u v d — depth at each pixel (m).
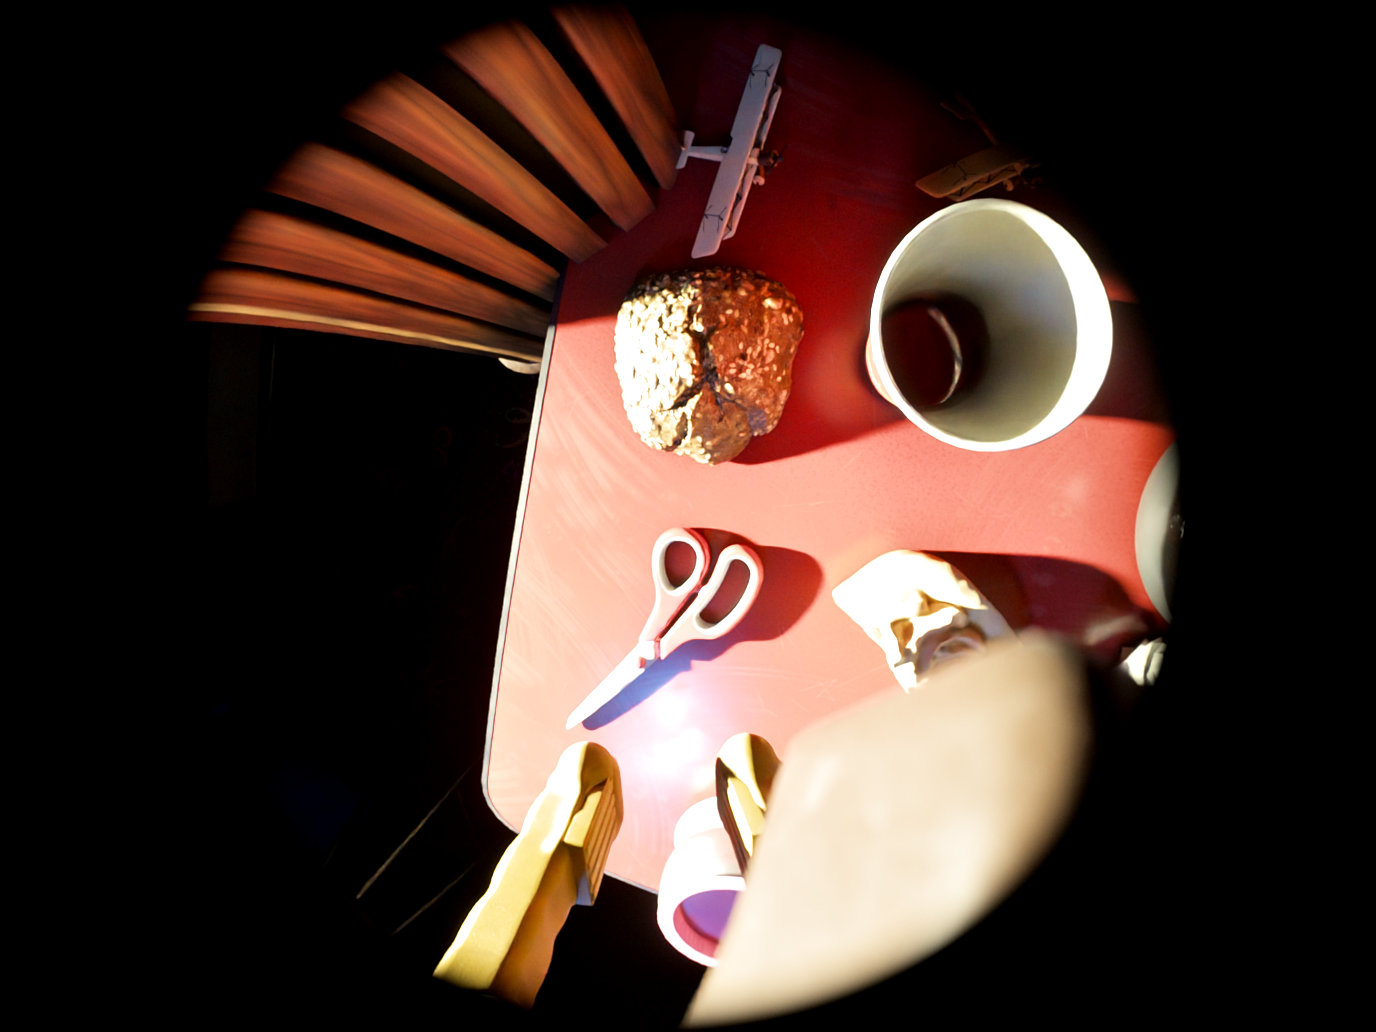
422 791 1.548
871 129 0.227
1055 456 0.240
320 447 1.317
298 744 1.705
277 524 1.444
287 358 1.284
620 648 0.337
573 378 0.302
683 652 0.325
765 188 0.249
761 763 0.132
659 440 0.272
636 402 0.262
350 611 1.431
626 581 0.324
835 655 0.298
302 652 1.556
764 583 0.299
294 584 1.484
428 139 0.140
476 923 0.084
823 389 0.265
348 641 1.467
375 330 0.249
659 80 0.201
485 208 0.222
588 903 0.109
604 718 0.355
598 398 0.300
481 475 1.190
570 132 0.172
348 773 1.656
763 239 0.255
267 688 1.603
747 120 0.221
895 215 0.235
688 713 0.335
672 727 0.341
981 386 0.218
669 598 0.306
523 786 0.395
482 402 1.144
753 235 0.256
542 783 0.388
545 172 0.217
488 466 1.179
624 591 0.326
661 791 0.357
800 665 0.305
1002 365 0.205
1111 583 0.244
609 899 1.438
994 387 0.206
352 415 1.259
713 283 0.239
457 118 0.138
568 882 0.105
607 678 0.340
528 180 0.188
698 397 0.246
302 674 1.587
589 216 0.274
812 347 0.262
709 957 0.297
